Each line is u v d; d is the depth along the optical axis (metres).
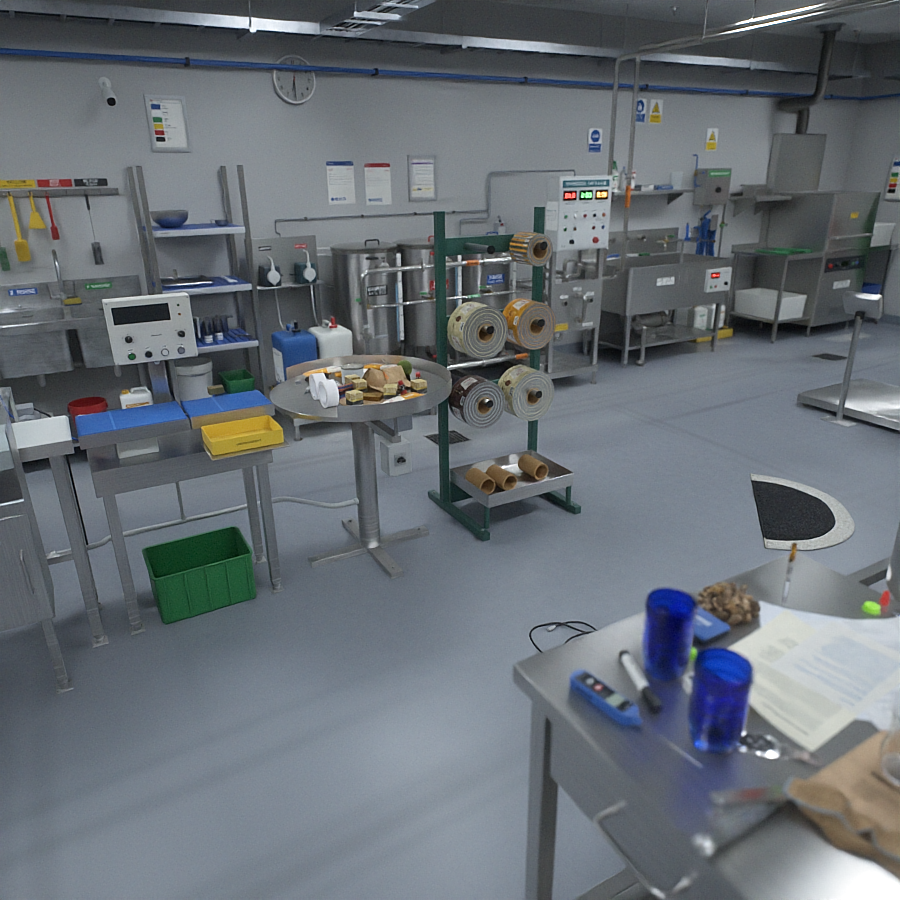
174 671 2.529
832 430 4.733
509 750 2.162
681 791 0.949
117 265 4.659
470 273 5.408
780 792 0.913
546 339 3.469
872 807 0.916
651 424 4.896
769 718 1.066
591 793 1.109
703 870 0.865
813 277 7.117
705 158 6.870
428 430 4.848
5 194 4.231
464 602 2.908
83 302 4.607
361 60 5.007
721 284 6.480
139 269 4.731
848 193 6.858
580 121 6.048
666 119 6.490
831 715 1.075
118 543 2.602
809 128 7.447
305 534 3.476
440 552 3.292
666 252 6.976
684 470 4.143
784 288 7.423
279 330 5.333
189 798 2.013
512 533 3.455
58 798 2.019
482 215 5.870
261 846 1.866
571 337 6.754
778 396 5.450
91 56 4.177
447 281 5.230
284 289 5.253
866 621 1.295
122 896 1.742
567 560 3.208
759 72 6.737
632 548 3.301
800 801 0.906
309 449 4.546
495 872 1.787
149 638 2.712
